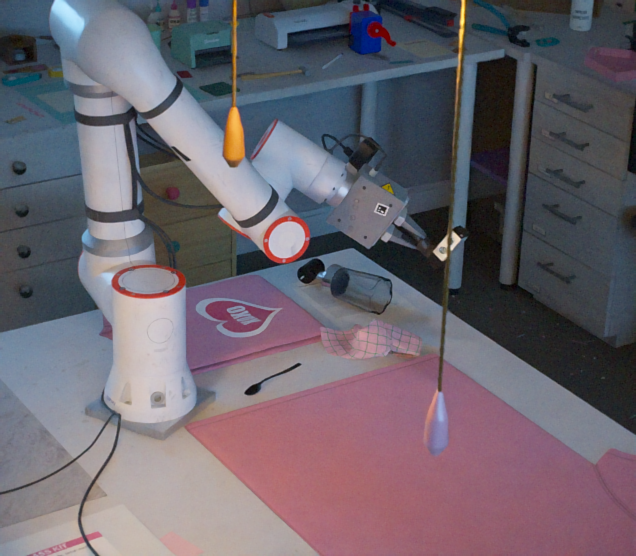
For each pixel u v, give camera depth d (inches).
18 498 95.77
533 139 184.20
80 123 100.96
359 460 100.44
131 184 103.00
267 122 197.84
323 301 120.18
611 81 172.35
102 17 95.09
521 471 99.89
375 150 108.37
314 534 93.18
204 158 98.31
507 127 219.49
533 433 103.94
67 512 94.74
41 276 160.81
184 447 101.50
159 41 174.92
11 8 174.17
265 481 97.99
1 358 110.99
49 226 159.15
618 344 183.42
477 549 92.39
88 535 92.05
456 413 105.91
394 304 120.10
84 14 96.25
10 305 160.14
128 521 93.42
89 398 106.54
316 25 179.26
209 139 97.94
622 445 103.34
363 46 177.06
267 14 178.37
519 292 195.36
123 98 100.42
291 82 168.88
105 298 103.35
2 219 156.05
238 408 105.98
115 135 100.98
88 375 109.26
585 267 181.24
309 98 199.89
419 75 207.88
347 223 107.89
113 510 94.37
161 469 99.17
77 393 107.07
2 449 100.52
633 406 171.75
